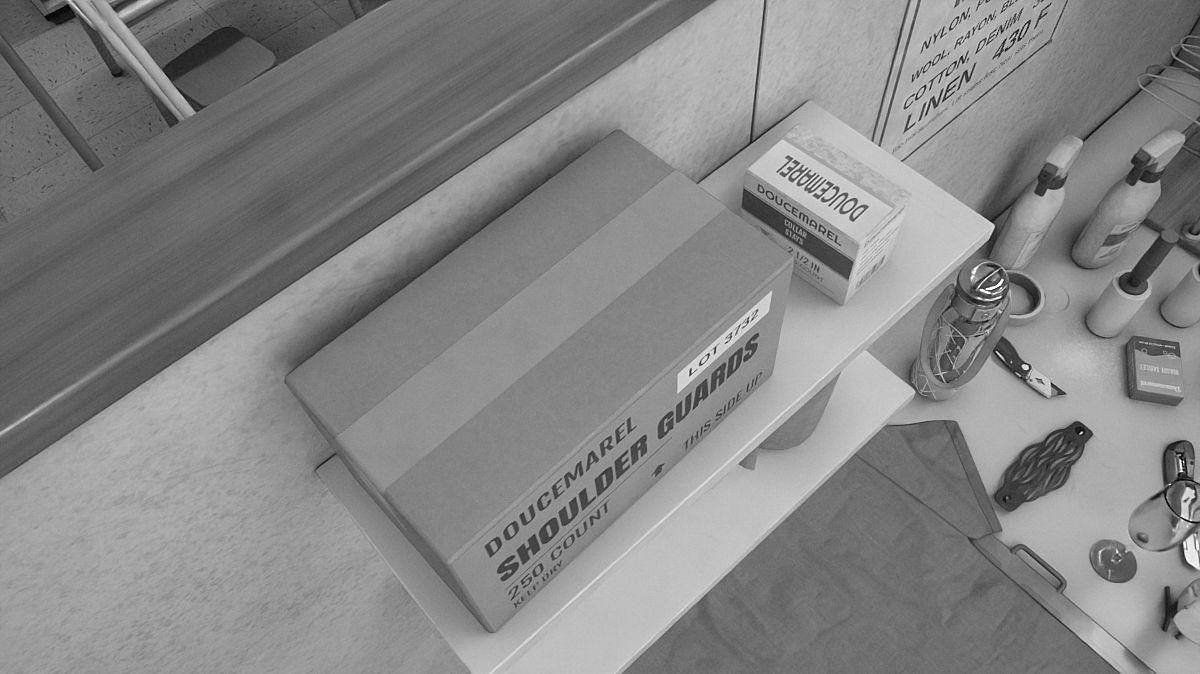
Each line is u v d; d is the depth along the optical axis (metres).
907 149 1.031
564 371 0.505
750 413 0.639
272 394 0.559
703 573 0.855
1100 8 1.195
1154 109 1.630
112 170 0.509
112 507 0.526
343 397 0.505
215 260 0.471
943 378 1.300
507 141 0.558
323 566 0.737
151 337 0.452
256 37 3.211
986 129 1.193
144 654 0.643
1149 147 1.251
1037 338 1.405
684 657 1.178
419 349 0.518
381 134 0.510
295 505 0.653
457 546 0.457
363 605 0.833
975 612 1.185
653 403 0.517
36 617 0.542
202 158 0.509
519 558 0.518
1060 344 1.397
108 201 0.497
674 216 0.556
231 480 0.585
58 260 0.477
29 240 0.486
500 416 0.493
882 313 0.675
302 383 0.511
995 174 1.362
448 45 0.545
